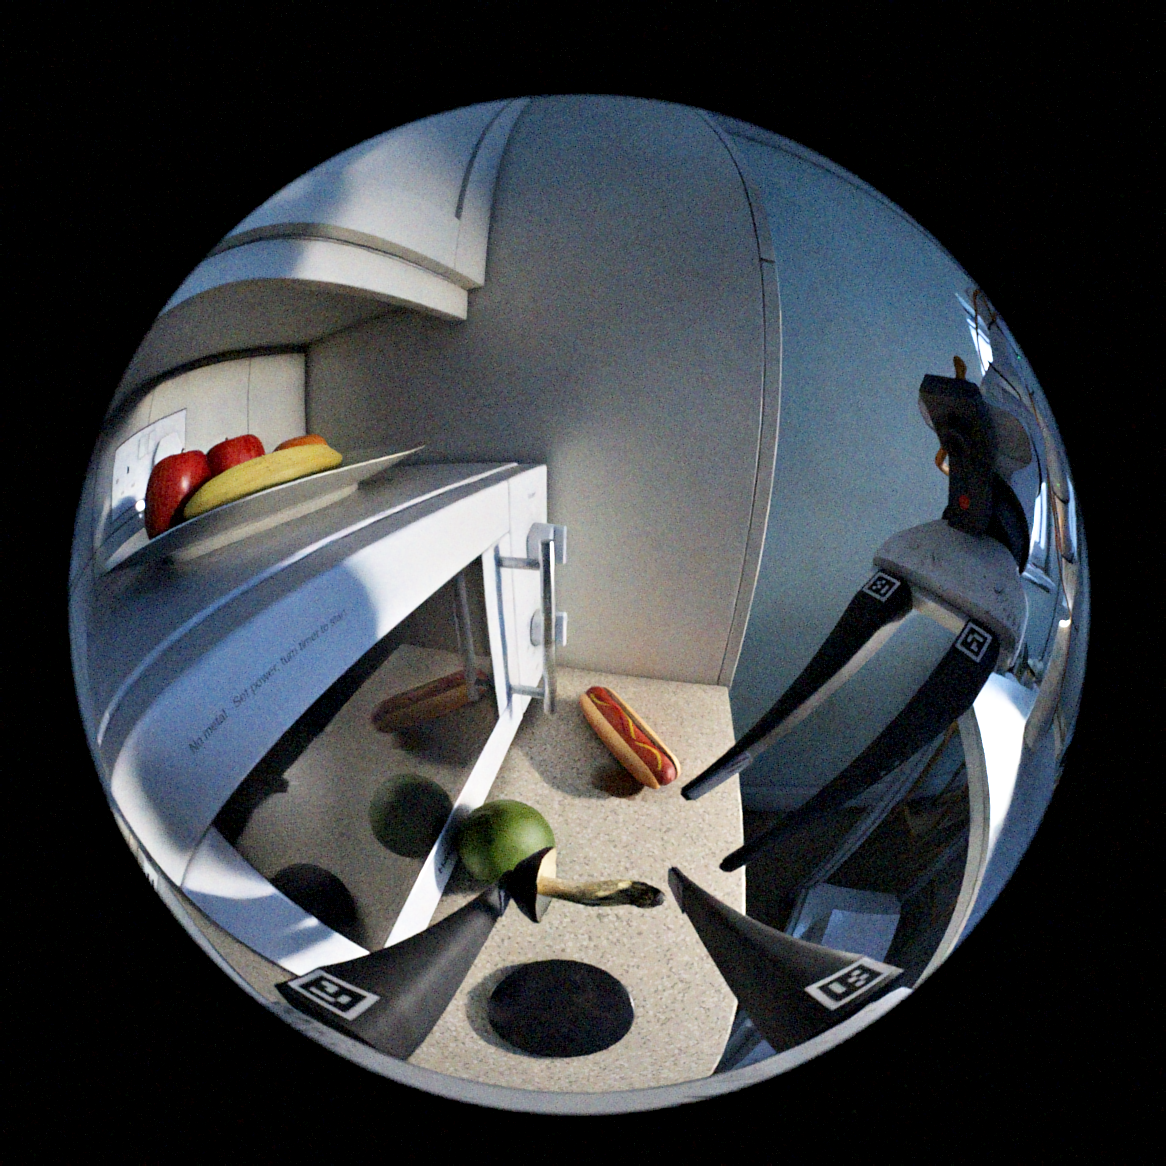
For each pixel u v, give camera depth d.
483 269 0.305
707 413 0.346
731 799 0.319
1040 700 0.194
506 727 0.352
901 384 0.569
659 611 0.453
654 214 0.248
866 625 0.138
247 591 0.112
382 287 0.205
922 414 0.129
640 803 0.322
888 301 0.463
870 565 0.787
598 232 0.272
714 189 0.206
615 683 0.484
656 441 0.371
